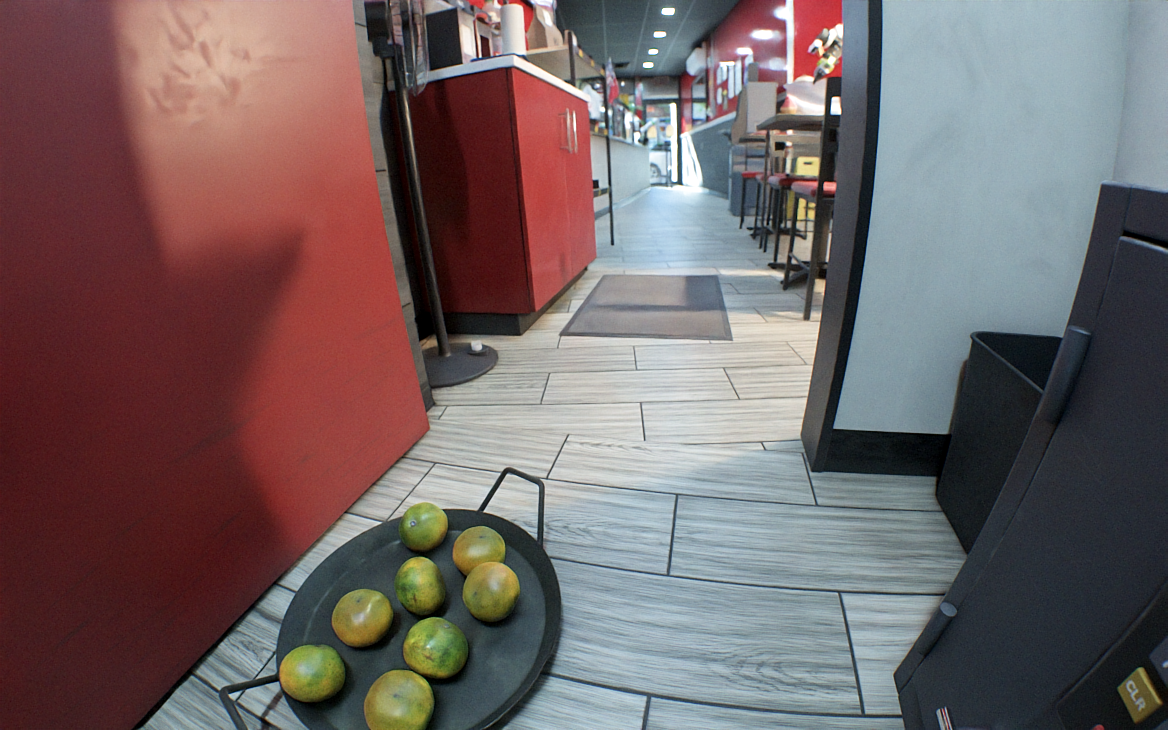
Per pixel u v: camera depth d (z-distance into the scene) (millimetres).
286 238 606
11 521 273
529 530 717
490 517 710
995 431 509
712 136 7110
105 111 337
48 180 297
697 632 524
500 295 1504
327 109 644
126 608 380
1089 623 174
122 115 356
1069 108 432
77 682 306
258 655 492
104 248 365
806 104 1565
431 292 1254
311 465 679
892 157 549
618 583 608
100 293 366
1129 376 175
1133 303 172
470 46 1269
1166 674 105
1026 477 269
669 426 977
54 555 311
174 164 428
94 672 328
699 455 872
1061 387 228
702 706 434
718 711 426
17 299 284
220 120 475
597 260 2694
